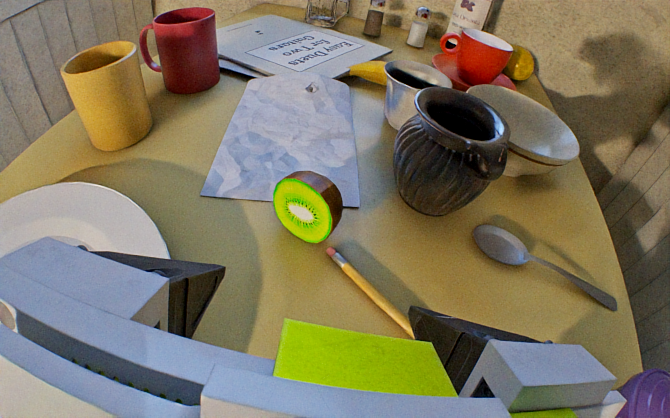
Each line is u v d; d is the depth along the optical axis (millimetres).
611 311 235
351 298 221
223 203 262
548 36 588
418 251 257
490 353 78
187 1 754
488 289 240
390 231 267
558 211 319
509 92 371
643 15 452
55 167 259
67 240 204
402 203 291
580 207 332
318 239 236
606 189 768
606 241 299
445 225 280
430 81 362
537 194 333
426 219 282
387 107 357
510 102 376
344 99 392
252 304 207
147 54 371
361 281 223
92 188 224
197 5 759
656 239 528
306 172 225
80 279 57
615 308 235
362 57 469
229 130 328
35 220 199
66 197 216
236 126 334
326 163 311
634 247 599
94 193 222
